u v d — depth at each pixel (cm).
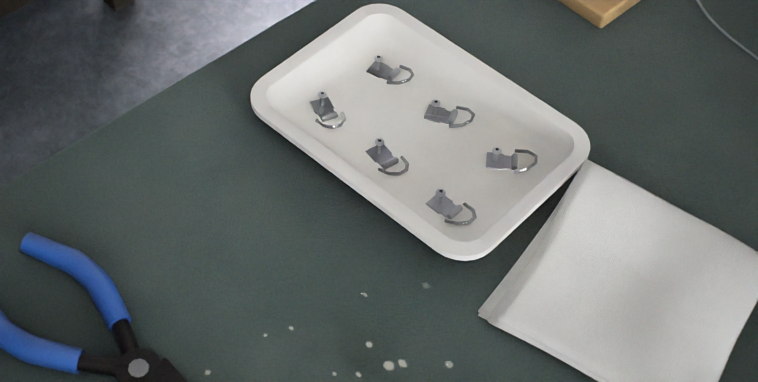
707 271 58.7
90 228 61.1
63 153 64.3
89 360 55.0
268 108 64.1
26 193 62.4
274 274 59.7
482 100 67.1
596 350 57.0
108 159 64.1
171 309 58.2
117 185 63.0
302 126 65.7
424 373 56.4
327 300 58.9
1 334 55.4
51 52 189.0
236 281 59.4
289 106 66.5
